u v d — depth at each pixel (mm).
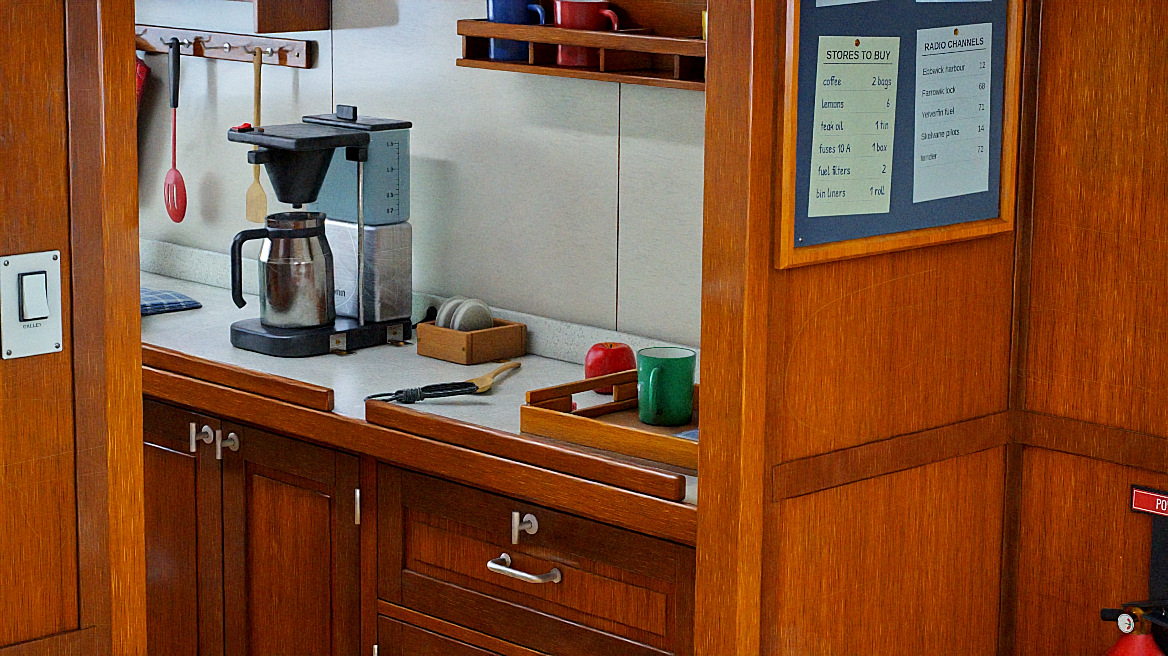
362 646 3649
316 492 3690
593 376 3720
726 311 2992
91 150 2322
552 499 3265
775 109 2962
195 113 4595
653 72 3690
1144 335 3223
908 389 3215
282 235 3986
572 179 3925
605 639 3287
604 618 3293
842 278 3095
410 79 4166
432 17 4110
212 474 3860
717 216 2985
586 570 3306
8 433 2306
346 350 4013
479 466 3358
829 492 3134
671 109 3759
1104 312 3262
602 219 3888
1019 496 3387
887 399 3188
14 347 2293
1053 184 3294
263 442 3759
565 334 3953
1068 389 3315
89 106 2314
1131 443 3249
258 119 4393
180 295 4378
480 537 3447
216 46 4504
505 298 4065
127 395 2383
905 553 3257
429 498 3504
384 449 3494
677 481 3106
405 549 3564
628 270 3862
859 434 3159
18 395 2308
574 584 3321
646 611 3232
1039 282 3328
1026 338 3349
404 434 3462
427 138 4153
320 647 3724
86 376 2351
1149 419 3232
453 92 4095
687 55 3554
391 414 3476
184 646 3972
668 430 3467
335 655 3706
